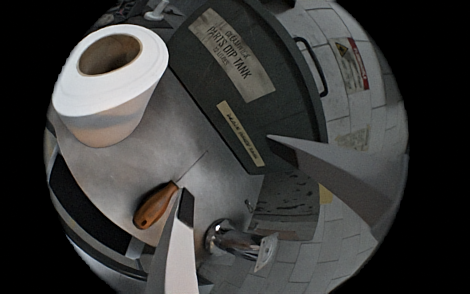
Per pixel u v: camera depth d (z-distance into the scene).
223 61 0.159
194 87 0.216
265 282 0.426
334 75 0.295
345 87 0.294
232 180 0.294
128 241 0.359
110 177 0.099
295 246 0.612
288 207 0.361
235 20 0.098
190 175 0.207
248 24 0.099
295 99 0.157
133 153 0.136
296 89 0.145
